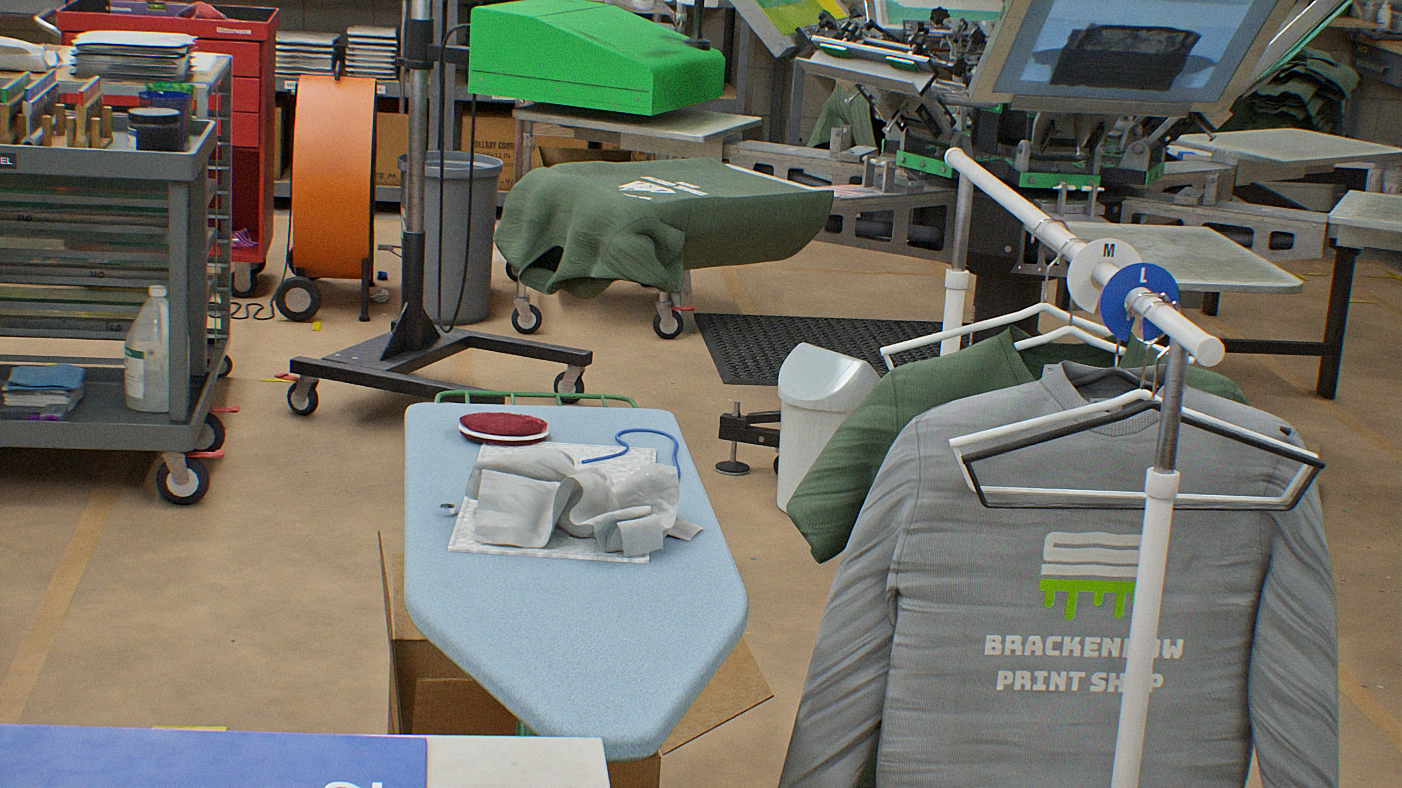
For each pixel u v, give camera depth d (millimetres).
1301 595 2556
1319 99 6761
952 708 2534
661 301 7099
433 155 7265
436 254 7051
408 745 1929
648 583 2433
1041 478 2472
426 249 7055
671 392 6516
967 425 2446
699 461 5865
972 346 2641
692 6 9202
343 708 4181
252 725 4082
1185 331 2218
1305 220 5095
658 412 3101
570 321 7290
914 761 2543
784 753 4114
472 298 7133
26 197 5549
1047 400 2454
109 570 4805
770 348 7068
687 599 2393
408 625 3911
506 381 6515
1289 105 6739
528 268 4658
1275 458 2519
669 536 2591
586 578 2436
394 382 5875
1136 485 2489
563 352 6274
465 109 8954
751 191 4740
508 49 5587
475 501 2657
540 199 4627
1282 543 2549
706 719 3526
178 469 5212
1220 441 2488
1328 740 2600
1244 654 2593
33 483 5337
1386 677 4685
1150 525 2303
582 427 3004
